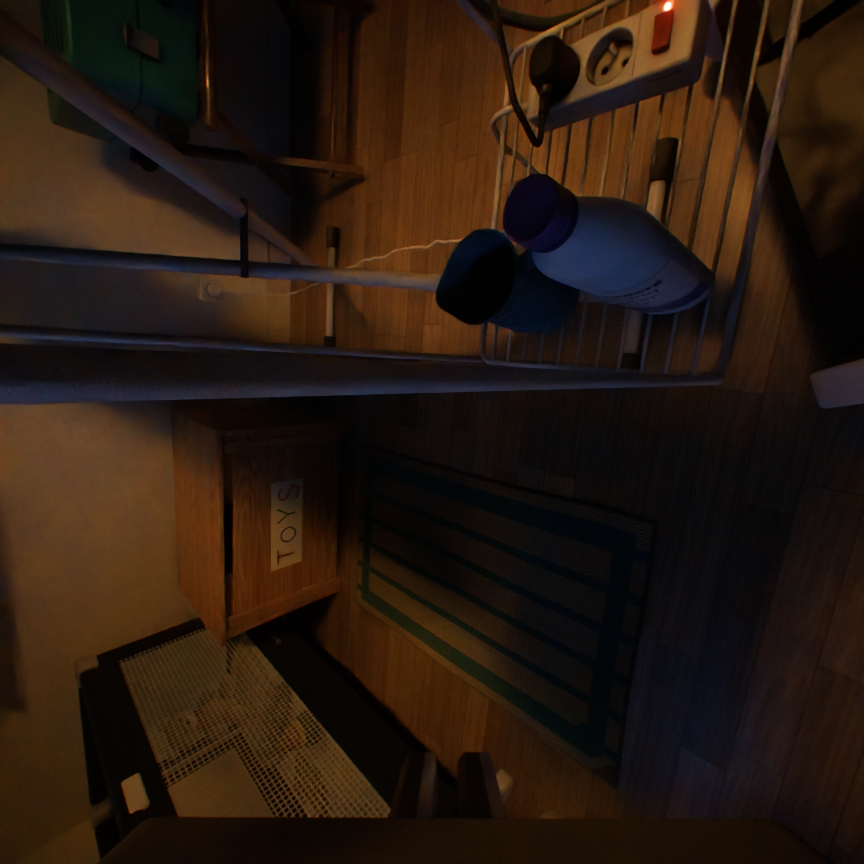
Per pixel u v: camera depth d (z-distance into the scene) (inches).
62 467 49.14
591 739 35.92
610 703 34.43
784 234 24.63
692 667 30.10
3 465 45.50
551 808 39.59
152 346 53.29
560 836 2.16
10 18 12.35
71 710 54.50
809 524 25.00
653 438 30.55
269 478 50.65
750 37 19.04
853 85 17.17
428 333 45.20
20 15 40.37
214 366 2.51
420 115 43.26
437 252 43.31
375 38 46.84
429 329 45.05
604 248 9.11
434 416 45.67
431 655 49.17
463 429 42.98
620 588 33.03
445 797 40.13
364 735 45.87
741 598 27.69
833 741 25.11
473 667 44.71
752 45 19.03
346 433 57.55
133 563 56.44
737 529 27.50
